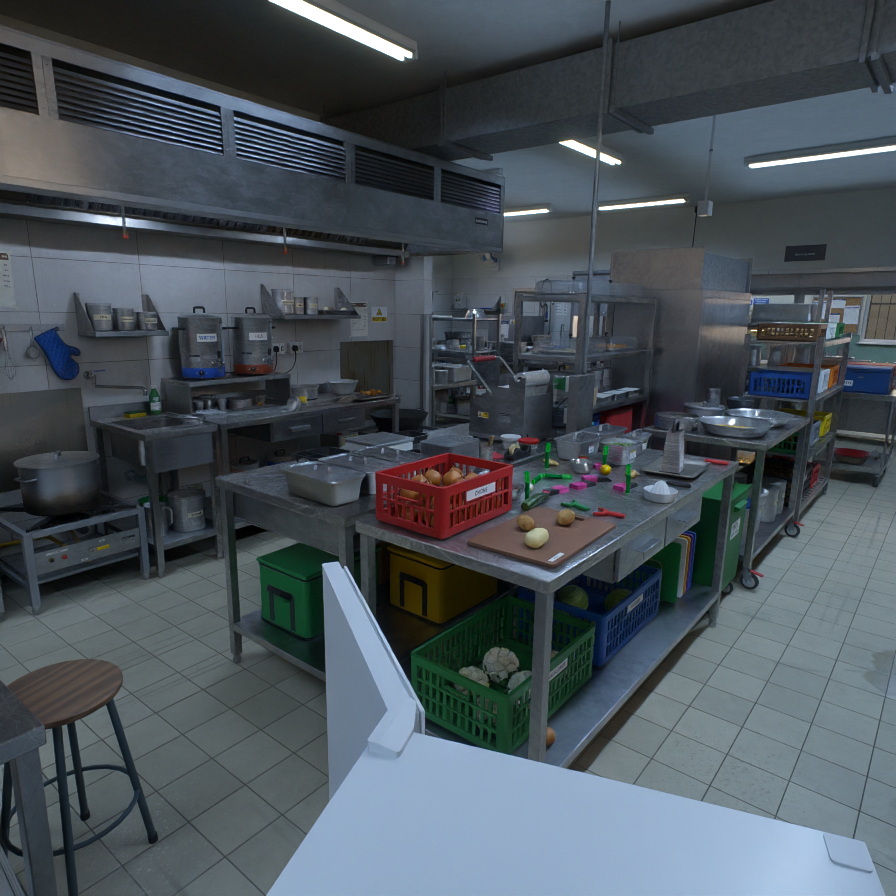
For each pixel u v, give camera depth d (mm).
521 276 10882
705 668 2850
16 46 2416
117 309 3838
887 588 3711
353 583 1003
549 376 3447
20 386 3633
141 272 4055
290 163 3414
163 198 2913
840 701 2630
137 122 2789
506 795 570
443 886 481
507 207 9232
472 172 4589
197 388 4468
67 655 2895
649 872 495
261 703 2557
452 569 2776
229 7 3182
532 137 3961
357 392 5344
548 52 3670
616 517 2205
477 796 568
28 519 3767
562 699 2219
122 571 3802
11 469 3658
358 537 2474
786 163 5945
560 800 565
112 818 1988
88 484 3480
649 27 3342
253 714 2489
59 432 3822
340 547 2224
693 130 5222
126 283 3994
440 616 2777
